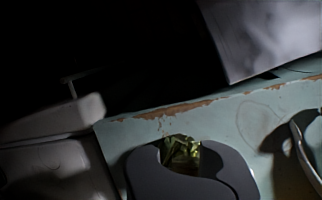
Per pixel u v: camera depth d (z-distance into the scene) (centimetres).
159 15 94.4
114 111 41.9
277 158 18.2
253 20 14.4
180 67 82.8
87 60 119.0
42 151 36.5
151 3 93.4
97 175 33.0
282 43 13.5
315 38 12.2
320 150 15.3
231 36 16.4
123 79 47.6
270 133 18.0
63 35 119.0
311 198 17.4
